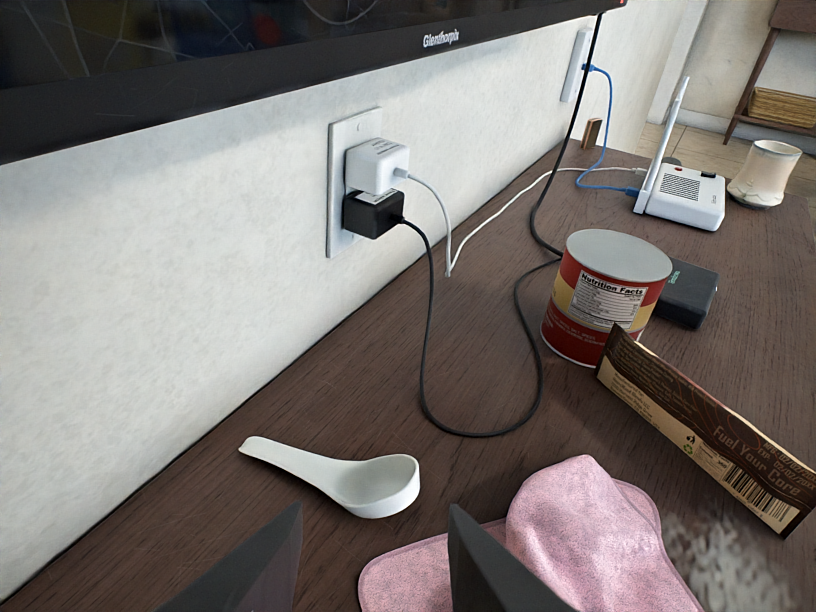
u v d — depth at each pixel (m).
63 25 0.116
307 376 0.465
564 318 0.507
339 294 0.514
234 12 0.153
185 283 0.333
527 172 0.928
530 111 0.842
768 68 3.193
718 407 0.399
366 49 0.215
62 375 0.281
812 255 0.773
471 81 0.601
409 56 0.246
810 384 0.529
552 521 0.336
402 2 0.224
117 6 0.124
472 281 0.620
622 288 0.462
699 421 0.412
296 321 0.463
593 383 0.496
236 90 0.165
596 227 0.774
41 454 0.287
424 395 0.453
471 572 0.096
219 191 0.330
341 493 0.368
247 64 0.165
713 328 0.592
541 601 0.082
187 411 0.380
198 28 0.145
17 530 0.291
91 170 0.254
